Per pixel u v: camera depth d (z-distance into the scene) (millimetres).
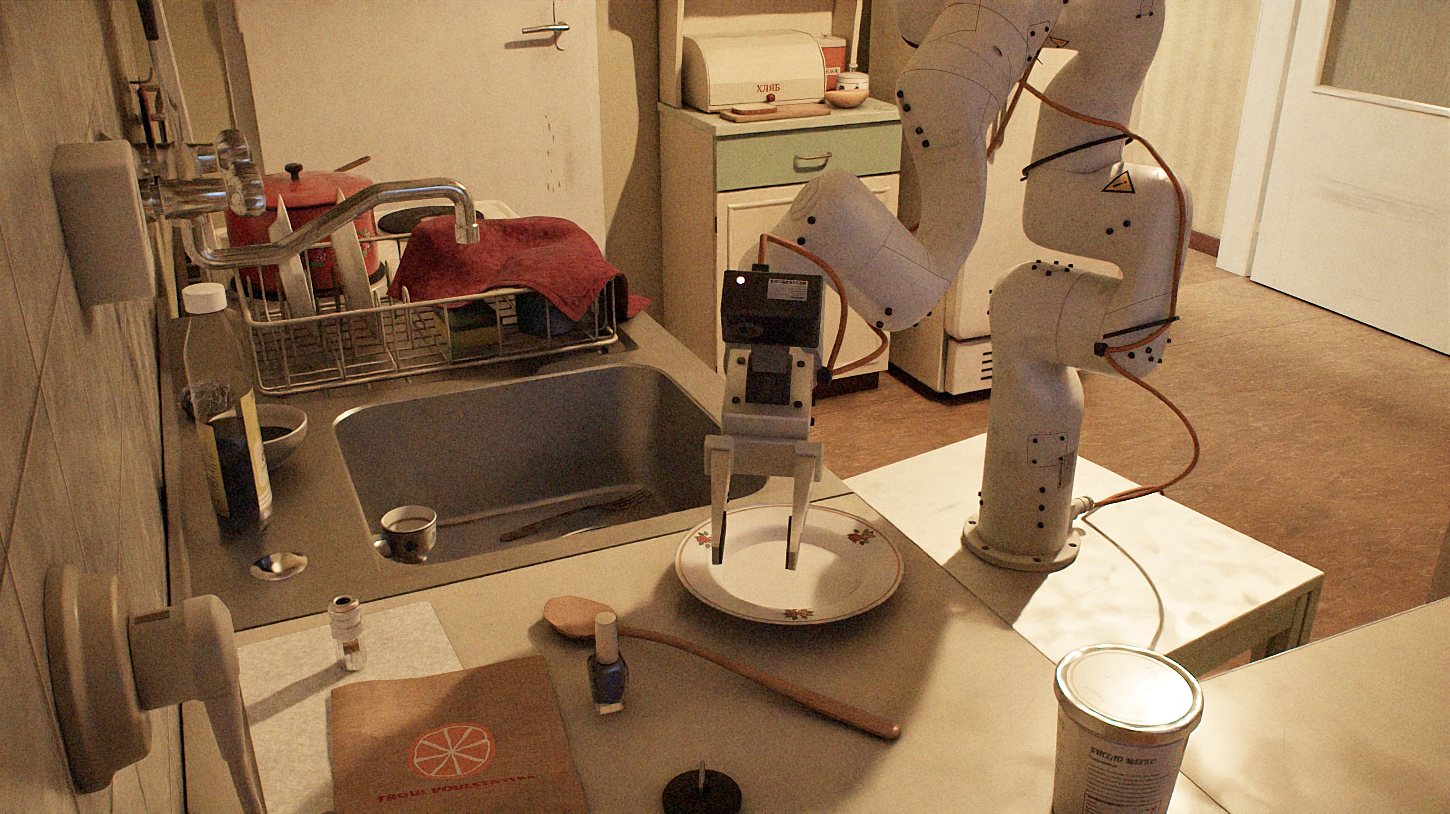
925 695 856
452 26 2944
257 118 2836
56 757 383
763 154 3037
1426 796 762
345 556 1030
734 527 1040
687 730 820
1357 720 830
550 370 1419
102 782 421
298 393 1340
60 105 782
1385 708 842
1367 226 3952
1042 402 1188
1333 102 4000
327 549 1041
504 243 1587
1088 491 1410
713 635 923
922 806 753
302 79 2846
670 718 832
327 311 1629
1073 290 1139
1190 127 4770
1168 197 1074
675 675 877
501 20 2987
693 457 1355
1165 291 1102
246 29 2757
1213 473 3023
